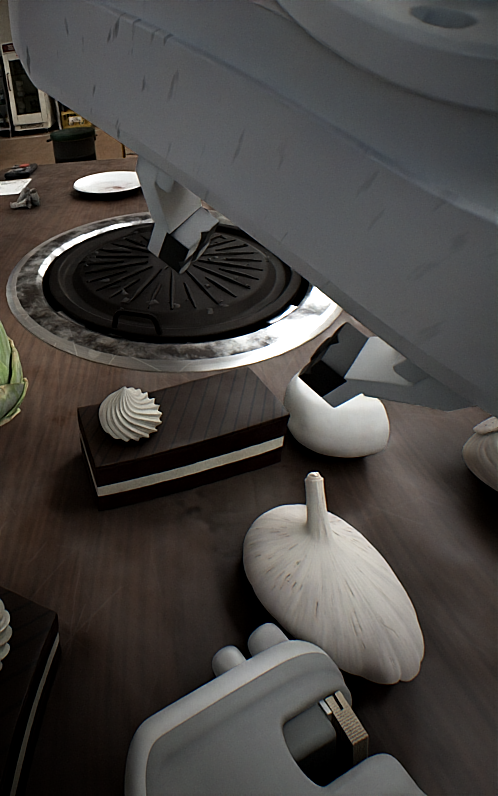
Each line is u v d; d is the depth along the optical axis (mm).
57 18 118
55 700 158
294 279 435
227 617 174
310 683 134
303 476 230
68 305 480
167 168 117
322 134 75
